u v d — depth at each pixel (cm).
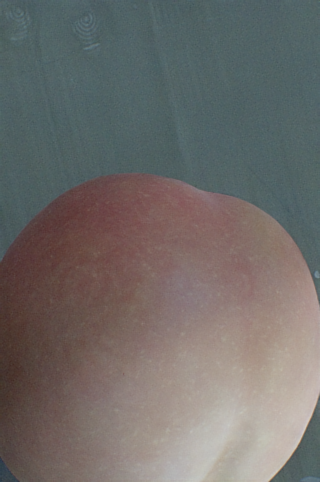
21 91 33.4
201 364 25.7
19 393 26.5
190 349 25.7
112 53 33.7
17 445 27.1
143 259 26.2
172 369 25.6
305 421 28.0
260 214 28.3
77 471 26.4
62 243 27.0
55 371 26.0
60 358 25.9
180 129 33.7
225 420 26.2
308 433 33.4
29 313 26.6
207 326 25.9
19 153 33.3
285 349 26.7
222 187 33.7
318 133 34.1
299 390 27.2
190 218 27.2
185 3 34.0
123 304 25.7
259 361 26.4
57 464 26.6
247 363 26.3
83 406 25.7
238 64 34.0
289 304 27.1
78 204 28.0
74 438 26.0
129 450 25.8
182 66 33.9
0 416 27.2
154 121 33.7
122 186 28.0
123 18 33.8
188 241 26.7
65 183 33.4
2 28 33.5
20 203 33.2
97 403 25.7
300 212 33.8
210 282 26.3
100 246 26.5
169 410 25.6
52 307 26.2
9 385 26.8
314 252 33.8
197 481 26.9
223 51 34.0
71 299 26.1
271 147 33.9
